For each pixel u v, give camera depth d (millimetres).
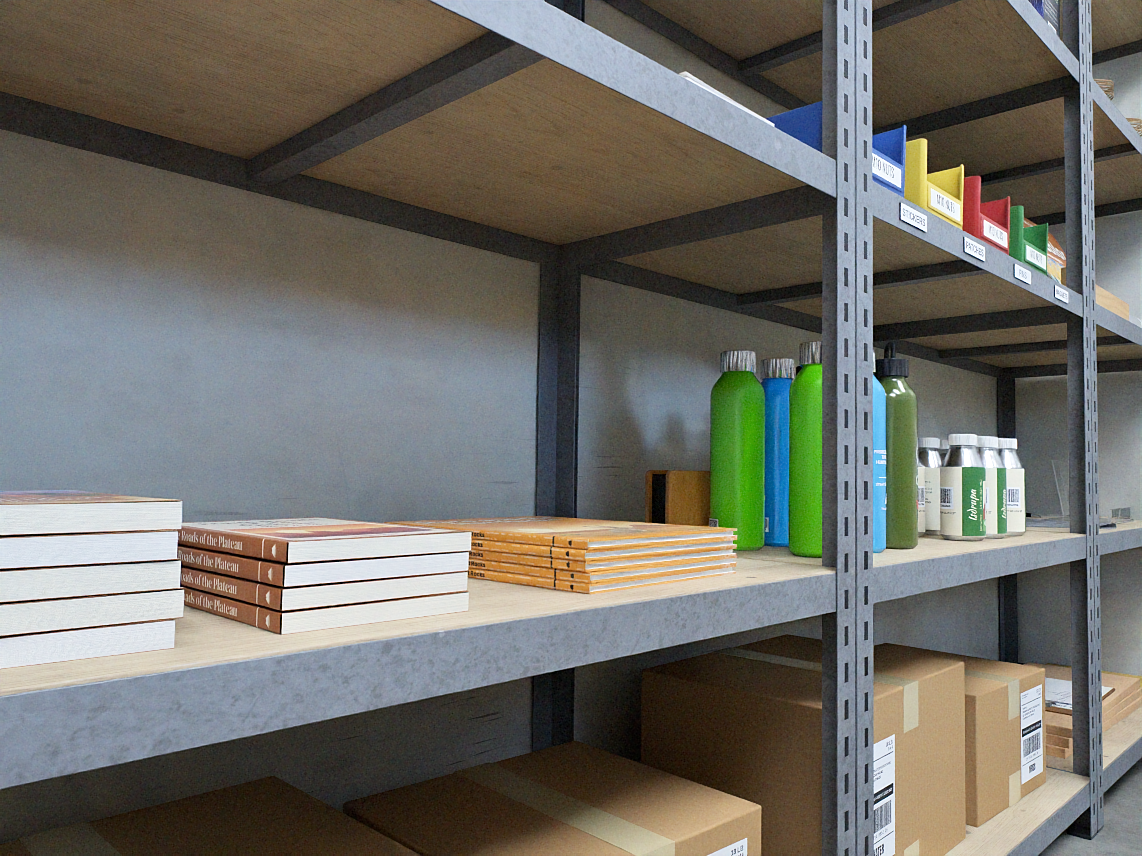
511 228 1181
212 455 906
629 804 880
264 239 953
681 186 997
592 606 645
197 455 895
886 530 1186
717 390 1150
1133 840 1537
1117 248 2410
